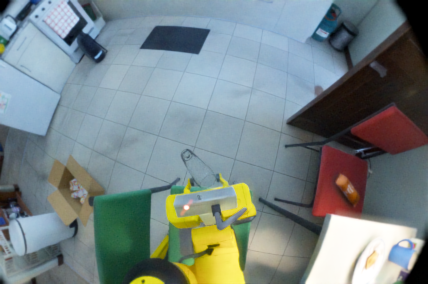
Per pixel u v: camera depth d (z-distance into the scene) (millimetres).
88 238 1002
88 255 968
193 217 269
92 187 968
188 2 1163
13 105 721
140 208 359
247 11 1106
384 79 297
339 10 807
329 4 657
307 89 1124
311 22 917
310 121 879
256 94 1141
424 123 266
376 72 301
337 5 833
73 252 976
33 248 537
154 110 1174
